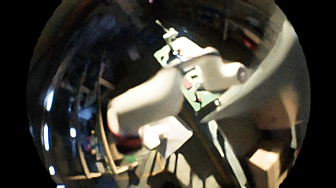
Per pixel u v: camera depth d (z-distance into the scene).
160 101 0.187
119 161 1.638
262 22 0.553
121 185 1.345
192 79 0.927
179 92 0.209
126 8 1.944
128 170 1.487
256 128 0.217
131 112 0.171
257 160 0.115
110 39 4.942
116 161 1.661
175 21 2.887
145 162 1.465
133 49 2.070
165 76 0.210
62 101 3.142
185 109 1.599
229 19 1.108
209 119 0.388
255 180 0.094
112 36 4.840
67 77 1.310
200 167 1.139
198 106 0.815
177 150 1.387
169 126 0.850
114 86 2.489
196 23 2.428
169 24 2.906
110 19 3.839
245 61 1.441
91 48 4.442
